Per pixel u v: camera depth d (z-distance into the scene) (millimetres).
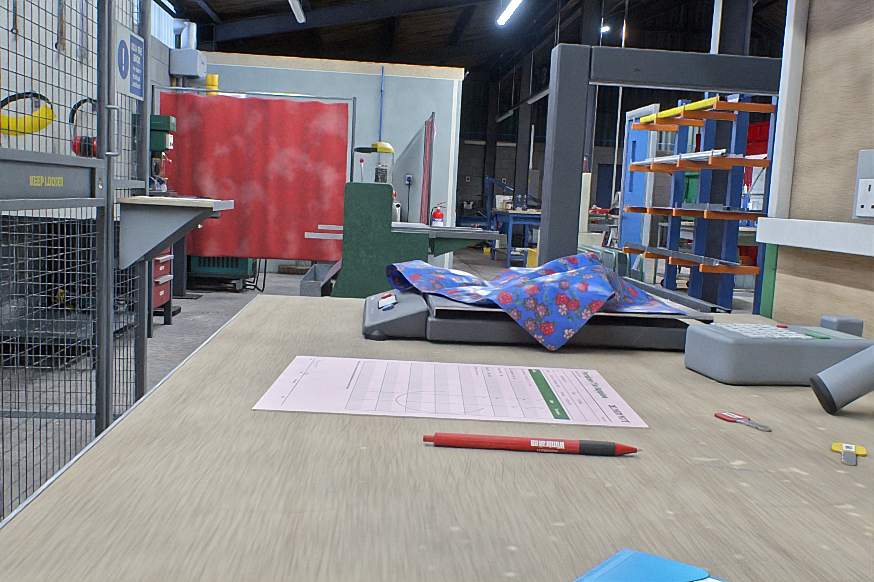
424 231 4953
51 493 444
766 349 807
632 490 495
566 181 1635
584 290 910
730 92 1678
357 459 526
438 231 4975
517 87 20330
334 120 8194
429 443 568
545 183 1672
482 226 19870
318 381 729
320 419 614
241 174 8205
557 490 489
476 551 398
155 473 482
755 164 5013
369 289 4926
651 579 375
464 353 902
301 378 738
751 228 9032
